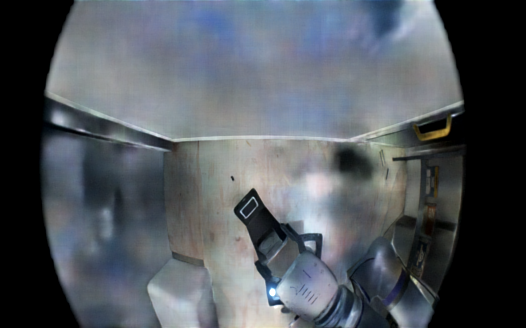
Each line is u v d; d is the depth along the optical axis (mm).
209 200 520
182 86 144
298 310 161
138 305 200
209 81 145
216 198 520
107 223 176
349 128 306
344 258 506
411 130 184
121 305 123
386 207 515
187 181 522
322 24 66
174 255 519
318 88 153
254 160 526
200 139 511
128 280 202
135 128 273
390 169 524
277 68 126
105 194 185
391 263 141
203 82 145
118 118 173
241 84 157
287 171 525
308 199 520
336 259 507
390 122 194
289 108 227
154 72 103
